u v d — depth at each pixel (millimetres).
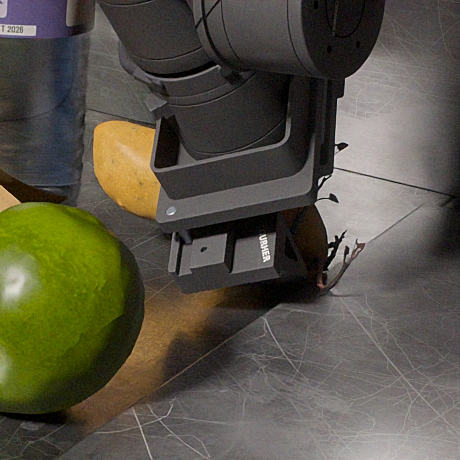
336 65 493
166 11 513
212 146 568
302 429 483
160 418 480
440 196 792
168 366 535
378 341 565
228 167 556
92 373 463
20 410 471
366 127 809
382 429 489
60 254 454
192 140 570
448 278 645
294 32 475
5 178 597
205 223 567
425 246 686
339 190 783
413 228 711
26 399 461
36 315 448
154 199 624
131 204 629
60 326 450
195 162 557
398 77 792
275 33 480
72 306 450
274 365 532
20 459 455
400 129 800
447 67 777
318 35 481
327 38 486
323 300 602
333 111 602
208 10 494
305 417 492
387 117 802
